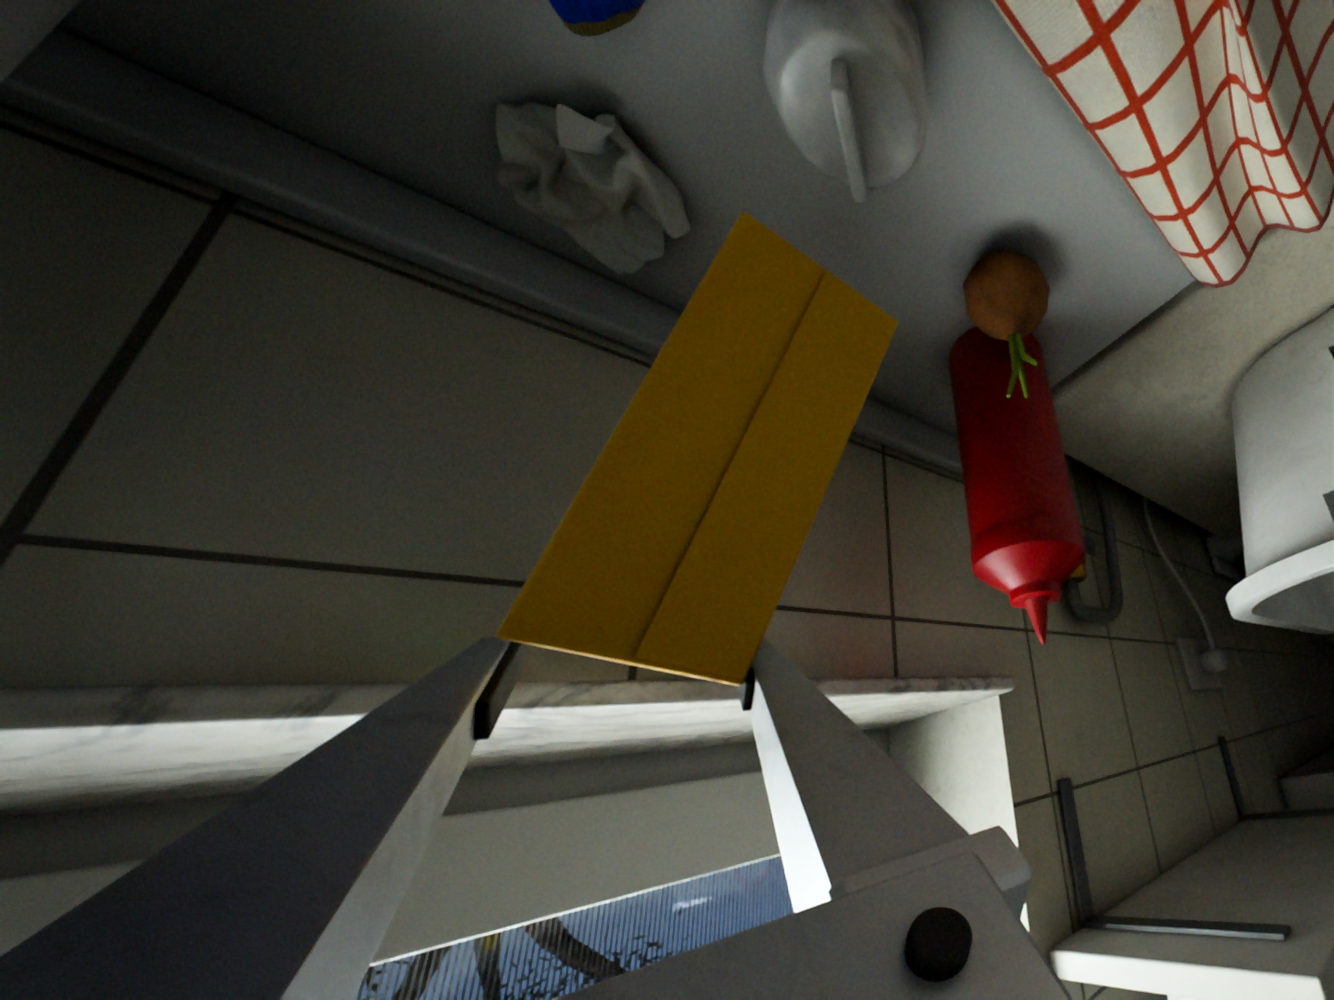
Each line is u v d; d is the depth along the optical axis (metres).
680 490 0.116
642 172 0.233
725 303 0.124
